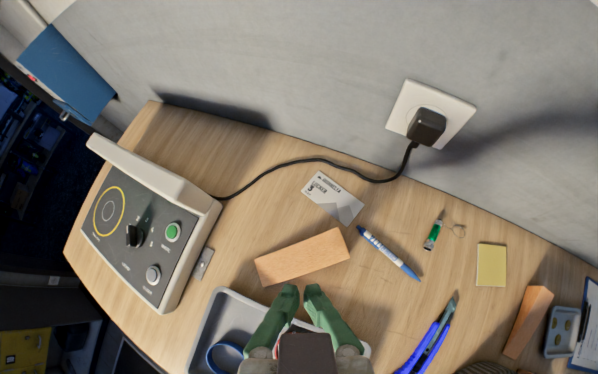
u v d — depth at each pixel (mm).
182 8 183
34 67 248
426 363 221
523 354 192
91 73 417
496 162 202
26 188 1433
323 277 297
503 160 192
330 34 170
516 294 238
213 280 308
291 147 380
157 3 179
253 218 339
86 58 369
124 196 333
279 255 299
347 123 289
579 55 55
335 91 241
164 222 306
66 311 800
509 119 146
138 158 257
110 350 1008
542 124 122
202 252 323
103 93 485
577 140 102
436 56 140
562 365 150
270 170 361
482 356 213
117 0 176
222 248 326
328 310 174
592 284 187
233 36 211
